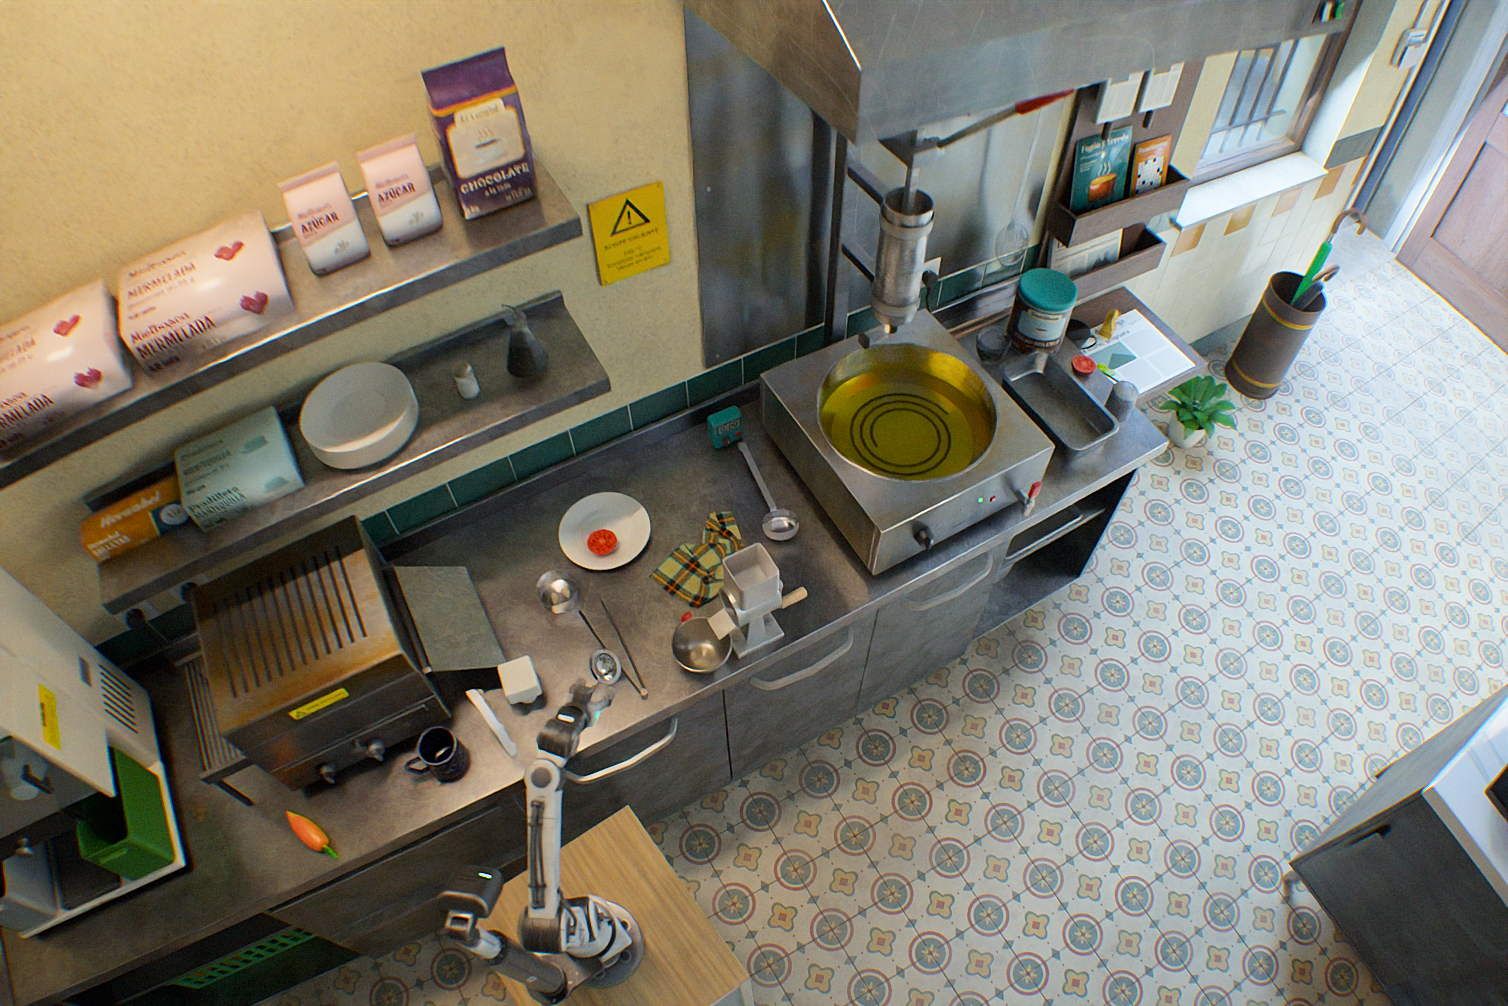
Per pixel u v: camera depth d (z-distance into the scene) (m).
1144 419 2.278
